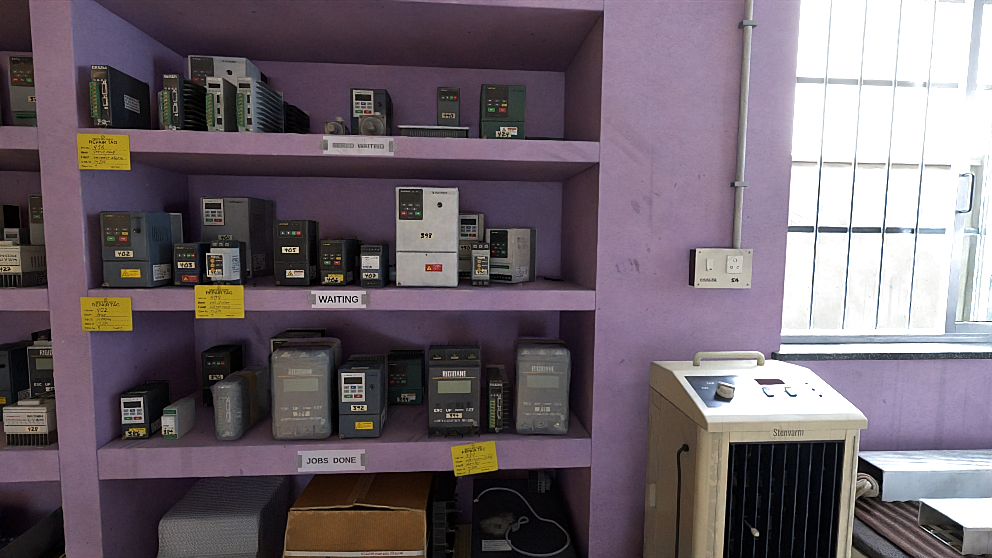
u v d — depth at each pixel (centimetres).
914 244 164.1
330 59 169.5
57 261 125.4
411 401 165.5
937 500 117.4
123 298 127.0
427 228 136.4
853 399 145.7
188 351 173.9
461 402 137.0
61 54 121.4
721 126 135.6
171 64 162.8
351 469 135.7
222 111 131.7
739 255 134.4
